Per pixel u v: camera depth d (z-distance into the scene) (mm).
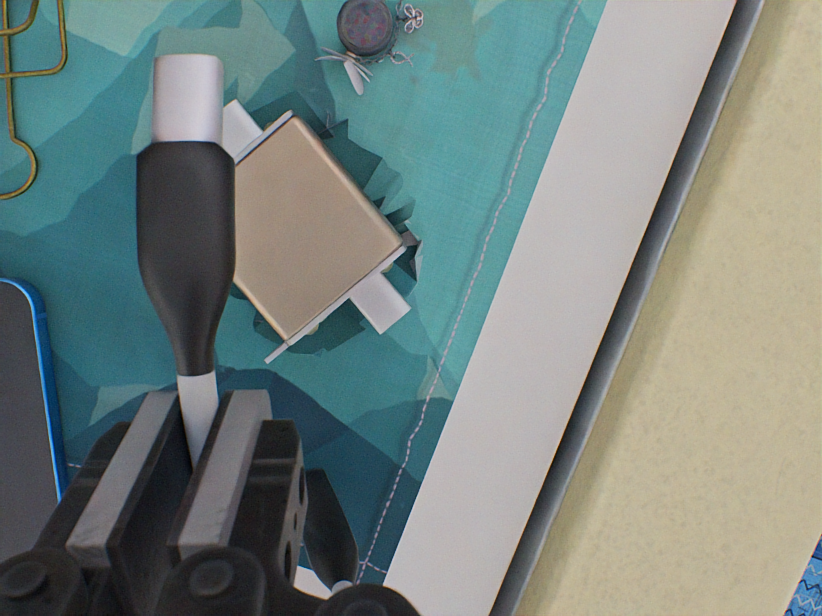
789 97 201
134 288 226
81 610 82
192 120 107
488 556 241
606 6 217
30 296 218
